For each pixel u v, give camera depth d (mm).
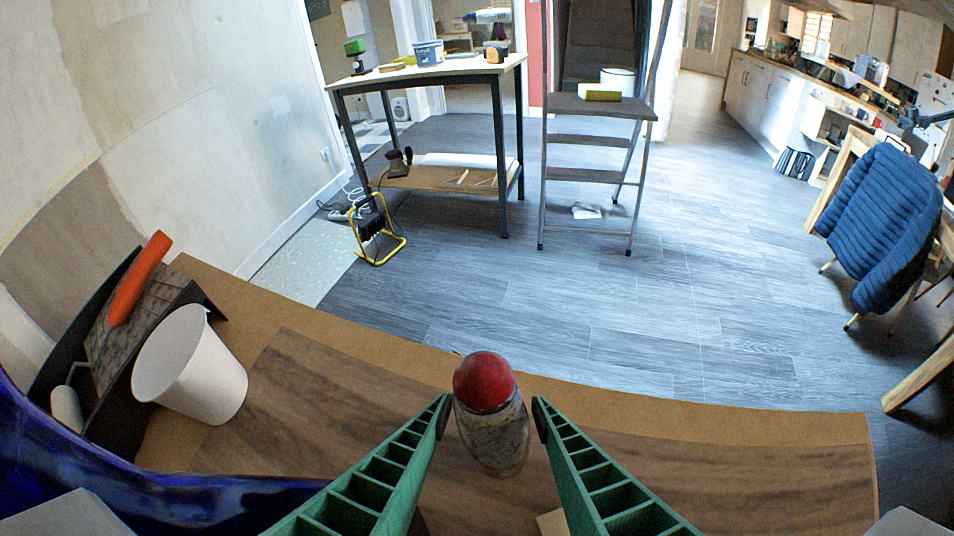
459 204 1763
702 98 3538
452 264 1406
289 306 282
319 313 273
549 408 115
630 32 3249
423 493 156
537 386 207
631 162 2010
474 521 142
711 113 2986
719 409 169
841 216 856
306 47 1505
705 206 1575
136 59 605
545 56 955
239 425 186
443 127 2801
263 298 293
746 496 118
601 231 1298
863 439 103
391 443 78
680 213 1541
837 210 879
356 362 229
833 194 1079
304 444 179
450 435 184
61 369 163
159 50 688
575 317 1133
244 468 160
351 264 1471
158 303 223
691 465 145
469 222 1627
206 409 166
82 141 498
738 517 110
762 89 2071
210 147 1108
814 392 696
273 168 1517
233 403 189
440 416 106
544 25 845
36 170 325
